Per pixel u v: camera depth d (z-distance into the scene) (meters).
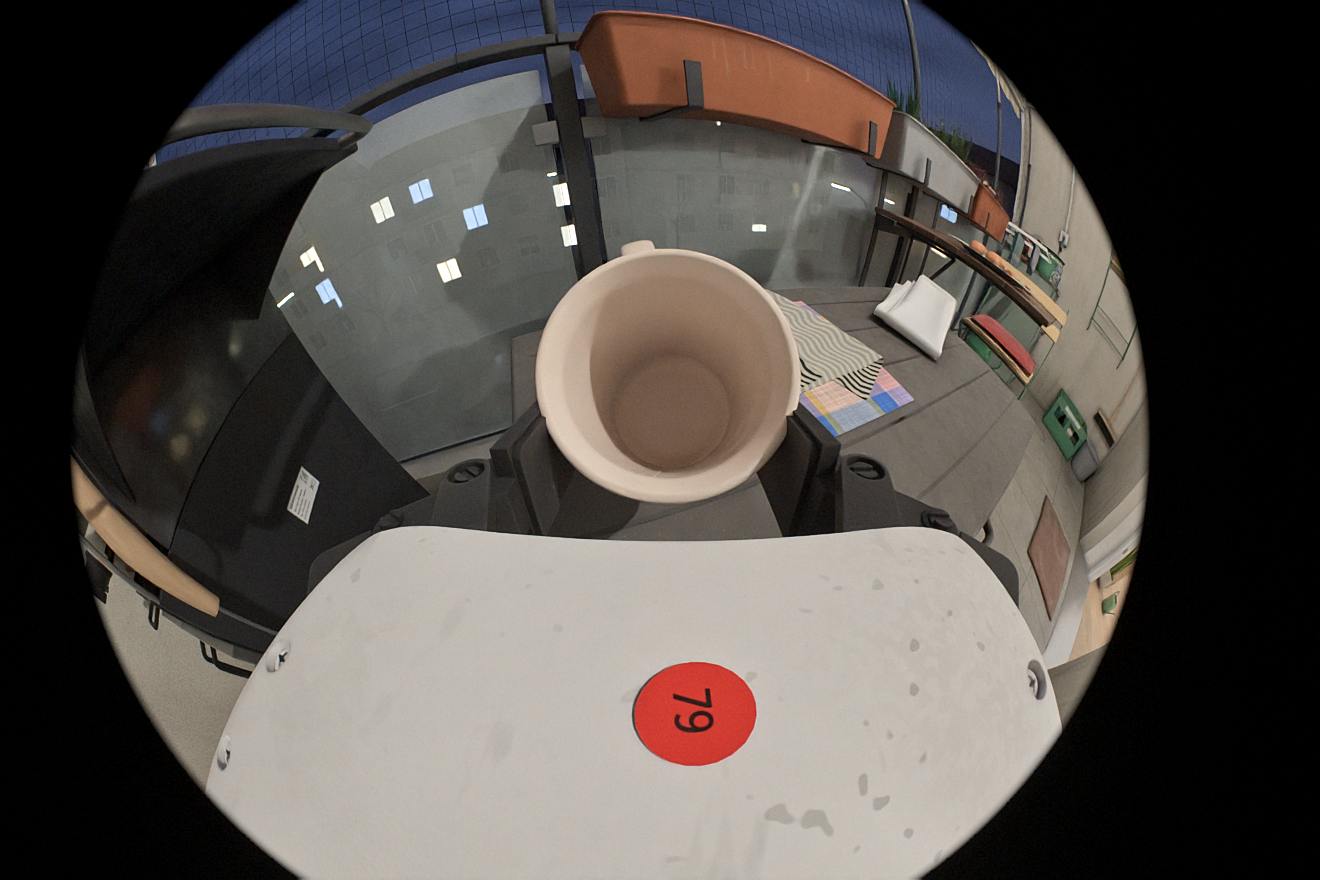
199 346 0.110
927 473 0.192
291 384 0.279
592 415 0.122
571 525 0.217
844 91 0.166
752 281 0.076
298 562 0.232
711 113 0.259
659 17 0.112
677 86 0.209
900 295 0.351
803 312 0.358
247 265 0.151
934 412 0.233
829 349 0.309
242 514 0.164
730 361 0.124
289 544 0.226
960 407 0.230
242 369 0.185
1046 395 0.616
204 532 0.104
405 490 0.549
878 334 0.335
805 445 0.061
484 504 0.054
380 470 0.479
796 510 0.066
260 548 0.178
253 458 0.198
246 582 0.141
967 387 0.249
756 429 0.083
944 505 0.168
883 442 0.222
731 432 0.132
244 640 0.105
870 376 0.276
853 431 0.236
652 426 0.169
